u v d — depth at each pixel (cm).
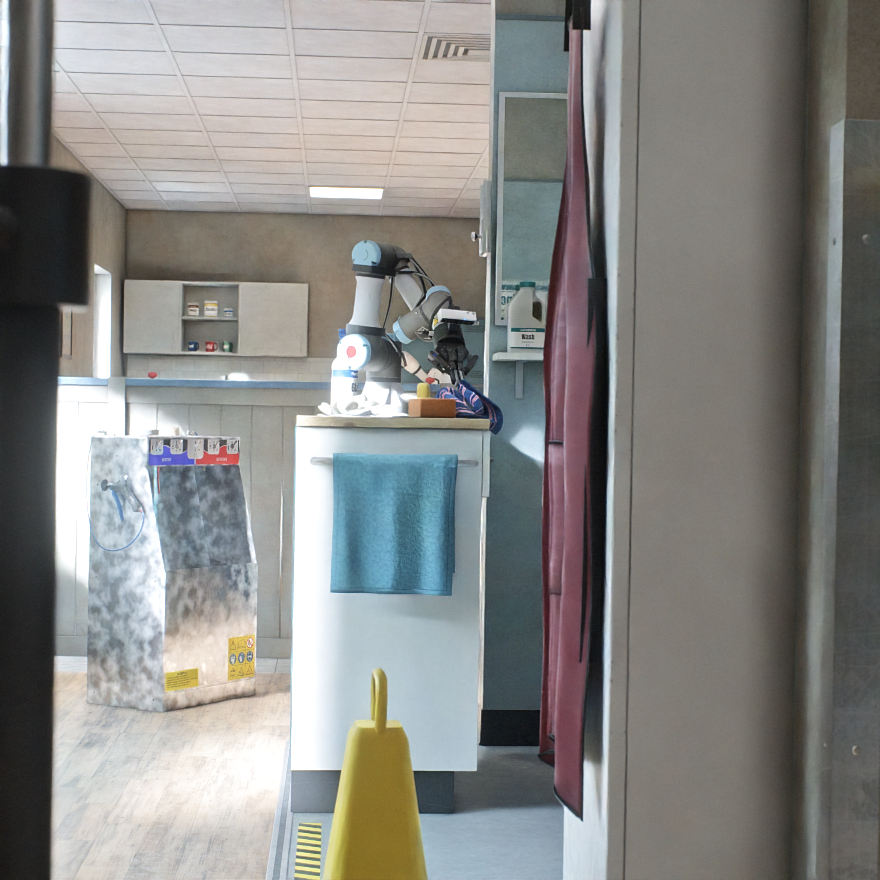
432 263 1565.1
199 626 550.5
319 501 401.5
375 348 446.2
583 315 167.5
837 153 151.0
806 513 159.5
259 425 625.5
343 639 402.1
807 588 158.7
